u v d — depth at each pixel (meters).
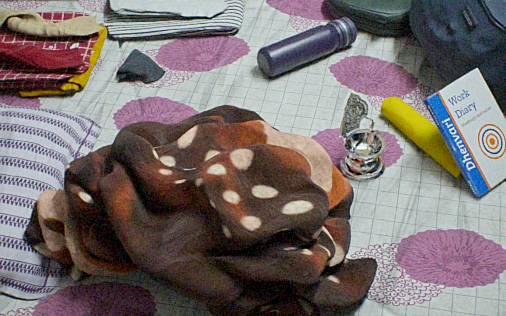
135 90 1.798
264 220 1.304
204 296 1.283
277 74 1.811
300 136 1.524
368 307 1.400
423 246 1.491
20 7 2.024
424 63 1.857
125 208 1.323
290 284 1.376
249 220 1.303
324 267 1.373
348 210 1.519
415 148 1.667
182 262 1.290
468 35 1.626
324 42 1.834
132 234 1.307
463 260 1.468
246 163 1.359
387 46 1.902
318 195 1.346
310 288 1.286
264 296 1.305
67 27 1.872
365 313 1.392
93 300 1.414
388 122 1.722
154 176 1.336
